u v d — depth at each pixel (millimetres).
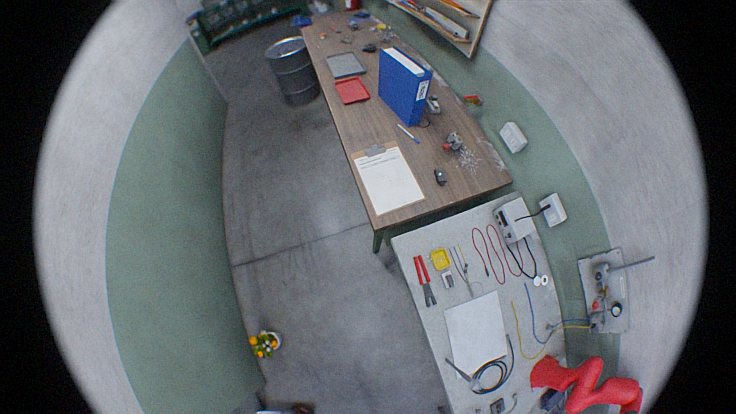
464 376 502
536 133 674
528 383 617
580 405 249
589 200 500
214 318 1160
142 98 660
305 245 1734
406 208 876
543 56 437
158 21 466
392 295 1621
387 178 912
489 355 684
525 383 620
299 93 2025
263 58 2647
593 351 444
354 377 1411
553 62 411
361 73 1134
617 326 328
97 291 272
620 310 314
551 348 665
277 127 2114
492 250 823
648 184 203
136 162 693
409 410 1303
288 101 2136
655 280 170
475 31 651
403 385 1387
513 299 757
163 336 618
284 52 1556
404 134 990
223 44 3137
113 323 307
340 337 1517
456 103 1074
